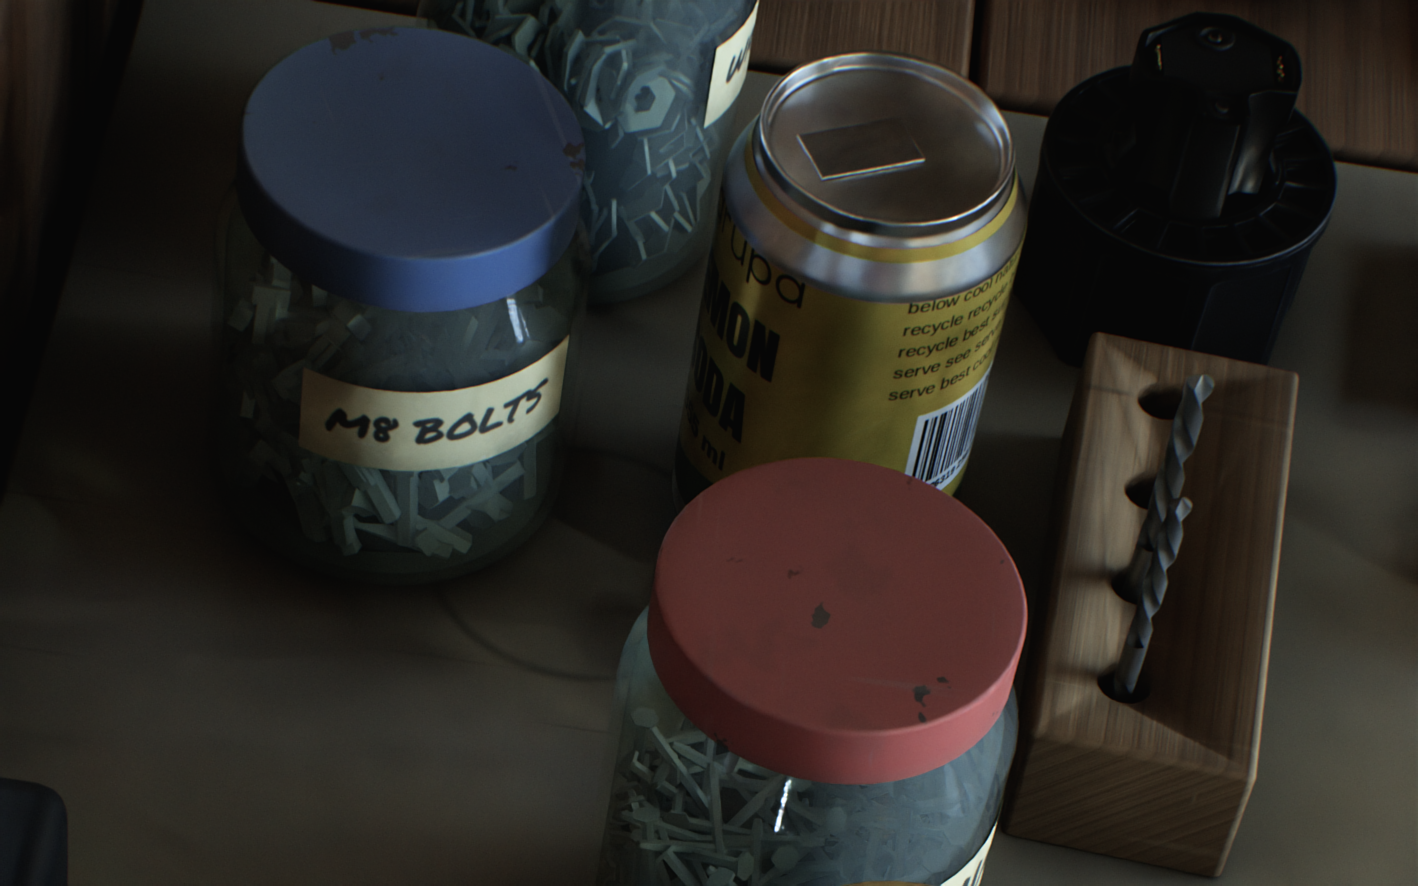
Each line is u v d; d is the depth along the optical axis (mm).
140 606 910
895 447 880
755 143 853
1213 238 964
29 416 943
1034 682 882
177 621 908
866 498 781
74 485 931
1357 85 1072
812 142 851
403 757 891
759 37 1058
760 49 1055
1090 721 872
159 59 1026
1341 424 990
